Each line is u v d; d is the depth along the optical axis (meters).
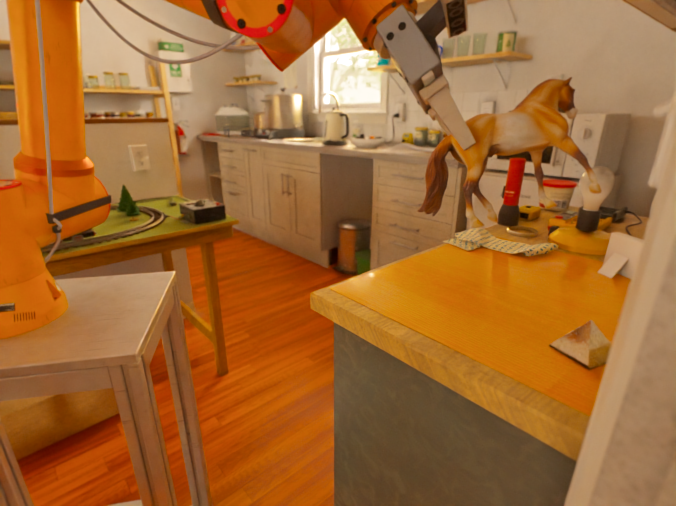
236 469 1.299
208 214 1.502
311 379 1.735
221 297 2.507
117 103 3.421
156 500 0.636
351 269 2.837
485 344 0.465
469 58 2.043
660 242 0.195
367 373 0.557
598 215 0.775
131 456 0.588
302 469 1.298
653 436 0.213
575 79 1.921
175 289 0.795
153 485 0.624
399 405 0.521
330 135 2.596
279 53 0.506
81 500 1.197
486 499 0.445
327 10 0.481
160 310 0.669
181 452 1.365
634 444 0.222
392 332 0.493
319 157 2.640
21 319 0.576
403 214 2.205
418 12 2.401
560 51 1.941
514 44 1.944
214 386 1.693
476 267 0.696
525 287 0.616
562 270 0.681
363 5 0.449
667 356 0.200
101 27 3.205
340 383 0.616
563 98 0.469
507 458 0.410
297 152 2.812
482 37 2.208
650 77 1.711
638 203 1.849
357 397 0.590
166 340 0.815
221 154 3.718
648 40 1.688
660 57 1.672
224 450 1.372
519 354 0.446
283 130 3.191
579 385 0.395
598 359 0.425
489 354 0.446
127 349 0.540
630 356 0.216
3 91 2.919
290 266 3.008
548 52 1.981
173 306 0.792
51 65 0.586
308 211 2.894
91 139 1.726
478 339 0.476
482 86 2.273
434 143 2.535
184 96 3.772
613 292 0.598
